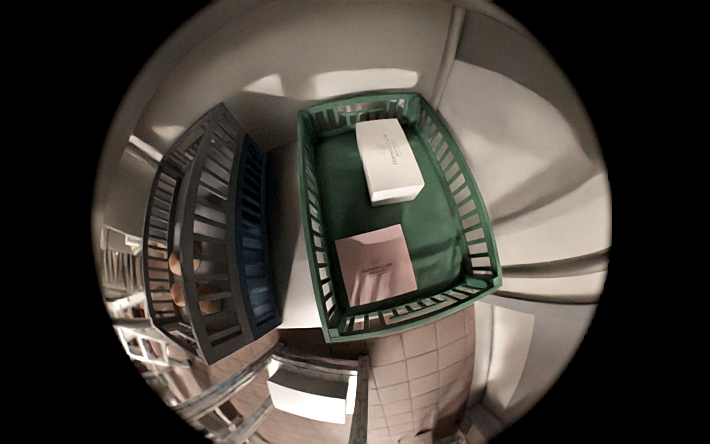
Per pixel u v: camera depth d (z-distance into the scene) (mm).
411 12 132
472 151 435
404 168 358
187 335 167
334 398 290
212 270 287
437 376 454
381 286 321
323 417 256
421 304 324
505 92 182
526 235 266
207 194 346
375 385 481
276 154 541
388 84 418
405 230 423
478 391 340
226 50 147
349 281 330
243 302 266
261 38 167
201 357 107
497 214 389
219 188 343
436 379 449
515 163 262
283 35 184
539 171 184
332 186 473
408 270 324
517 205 292
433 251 401
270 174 519
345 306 387
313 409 272
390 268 329
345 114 444
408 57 304
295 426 367
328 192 470
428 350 510
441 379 443
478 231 406
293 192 490
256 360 363
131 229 170
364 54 296
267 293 385
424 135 467
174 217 350
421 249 406
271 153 546
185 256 157
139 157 163
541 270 154
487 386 318
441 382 436
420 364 492
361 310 381
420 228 420
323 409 272
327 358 542
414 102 397
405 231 422
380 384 481
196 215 200
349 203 455
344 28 202
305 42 226
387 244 342
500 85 183
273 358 432
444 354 490
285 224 466
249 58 212
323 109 406
